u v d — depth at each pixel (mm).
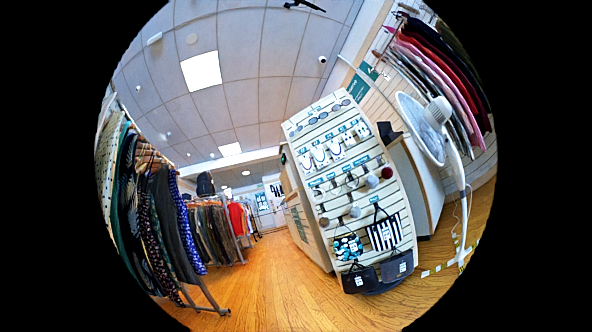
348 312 252
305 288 663
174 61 730
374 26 752
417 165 603
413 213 602
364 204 568
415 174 597
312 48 1455
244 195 6342
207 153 2965
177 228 320
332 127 739
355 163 630
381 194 534
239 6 529
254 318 282
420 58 388
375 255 459
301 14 864
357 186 605
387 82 1091
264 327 196
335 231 549
